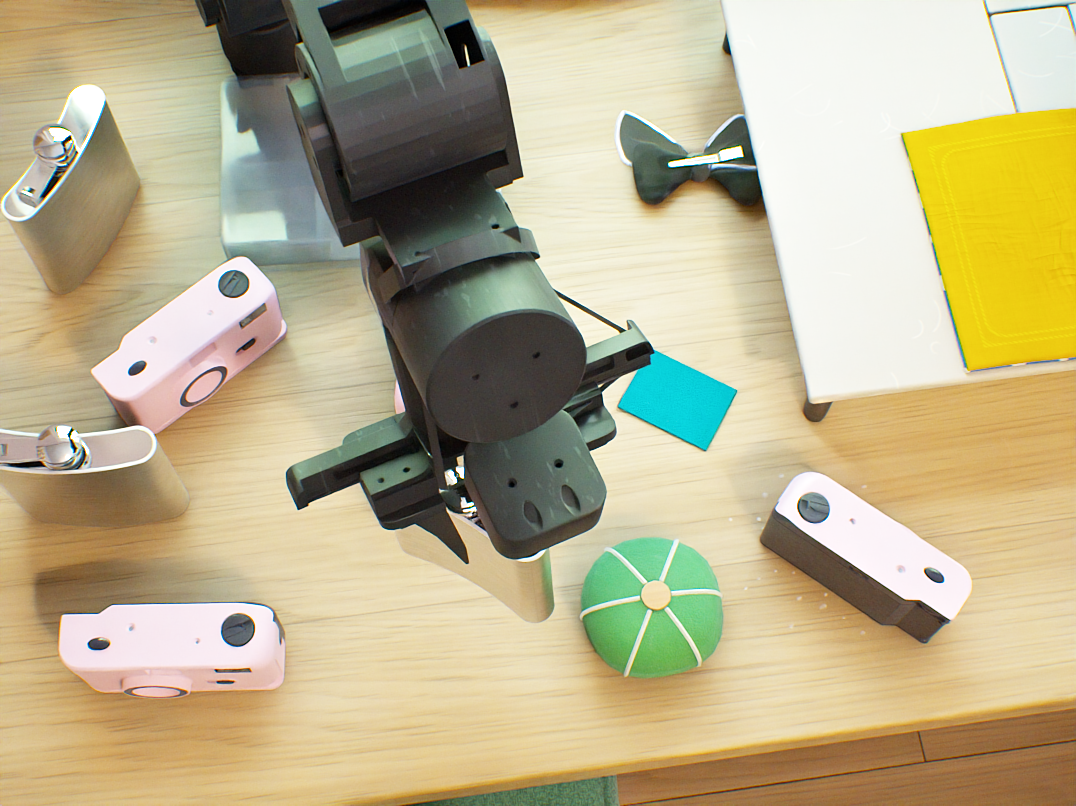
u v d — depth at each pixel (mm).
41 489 855
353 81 552
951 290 894
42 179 884
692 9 1055
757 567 914
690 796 1603
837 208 916
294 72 1023
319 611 901
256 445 937
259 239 987
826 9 967
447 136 565
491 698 884
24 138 1011
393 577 909
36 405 945
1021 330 886
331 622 899
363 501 925
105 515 897
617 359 710
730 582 911
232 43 992
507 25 1048
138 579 906
